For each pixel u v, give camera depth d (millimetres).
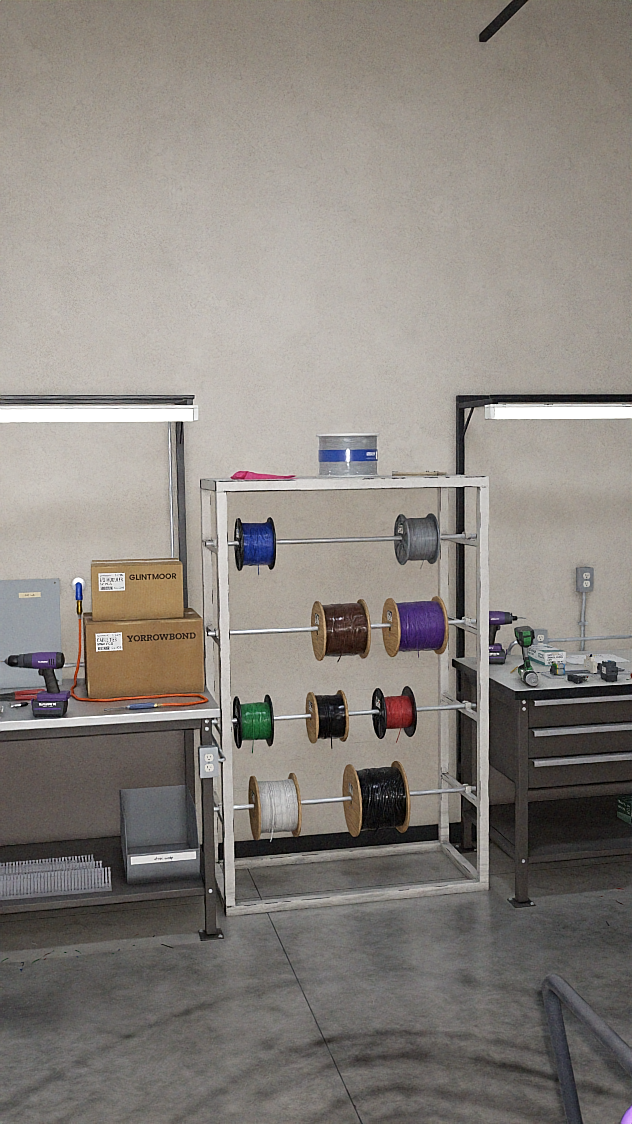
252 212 4952
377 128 5037
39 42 4701
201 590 5054
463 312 5199
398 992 3928
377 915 4586
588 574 5400
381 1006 3830
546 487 5365
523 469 5331
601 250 5317
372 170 5049
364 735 5280
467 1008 3809
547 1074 3398
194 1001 3882
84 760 4920
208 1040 3622
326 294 5055
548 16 5160
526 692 4557
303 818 5252
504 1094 3295
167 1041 3619
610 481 5433
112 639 4493
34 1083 3386
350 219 5048
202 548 4951
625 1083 3344
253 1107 3246
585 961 4148
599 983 3975
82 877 4329
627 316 5375
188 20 4821
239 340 4990
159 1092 3329
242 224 4947
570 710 4645
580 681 4669
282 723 5190
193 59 4840
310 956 4219
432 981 4007
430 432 5217
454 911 4616
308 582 5156
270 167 4951
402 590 5256
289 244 4999
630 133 5296
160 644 4540
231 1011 3809
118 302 4864
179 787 4853
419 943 4319
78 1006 3858
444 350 5196
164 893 4344
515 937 4361
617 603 5499
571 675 4716
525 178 5205
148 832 4842
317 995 3914
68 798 4920
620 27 5239
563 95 5209
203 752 4277
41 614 4846
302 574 5147
